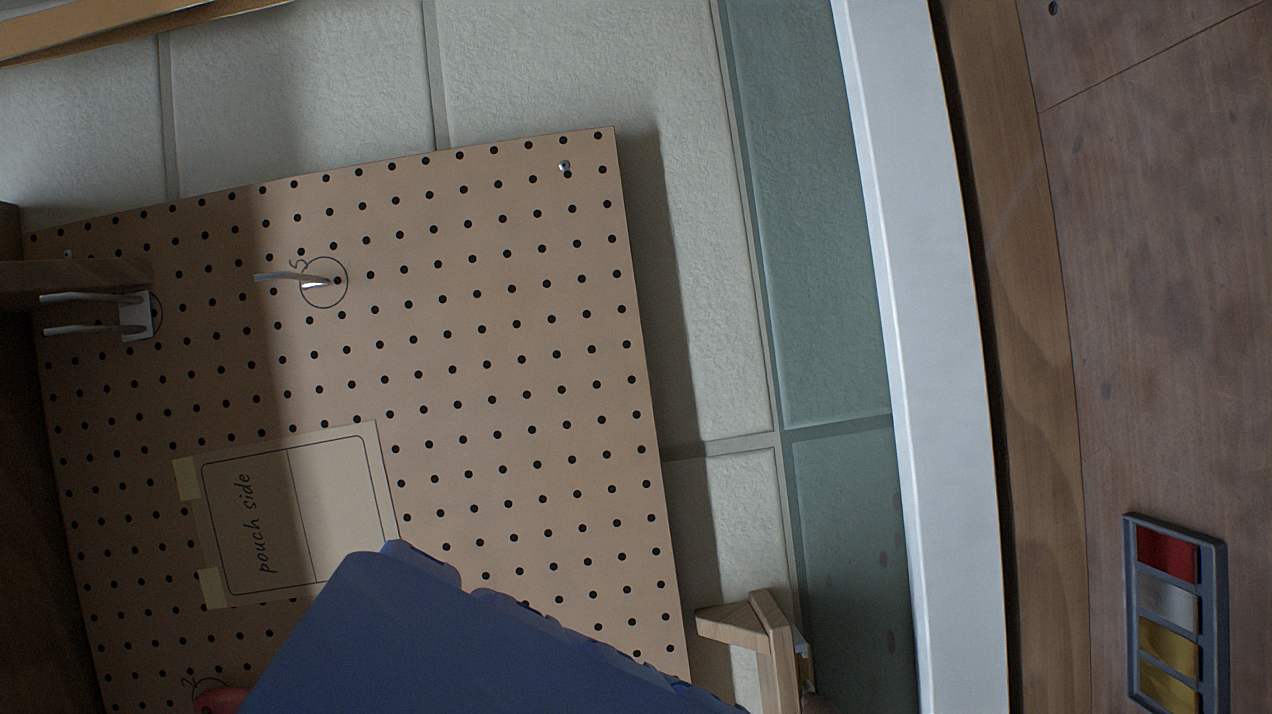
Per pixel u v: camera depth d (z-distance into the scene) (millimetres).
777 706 522
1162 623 497
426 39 570
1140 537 515
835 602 606
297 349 546
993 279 581
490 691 61
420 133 570
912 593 598
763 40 586
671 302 587
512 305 555
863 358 599
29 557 512
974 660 579
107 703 543
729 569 598
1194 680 463
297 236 543
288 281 543
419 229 549
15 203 548
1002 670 581
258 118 561
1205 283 427
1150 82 444
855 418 602
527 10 572
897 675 612
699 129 585
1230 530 428
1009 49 576
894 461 605
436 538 557
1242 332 402
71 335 532
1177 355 462
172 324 538
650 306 587
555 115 577
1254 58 359
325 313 546
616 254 559
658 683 123
